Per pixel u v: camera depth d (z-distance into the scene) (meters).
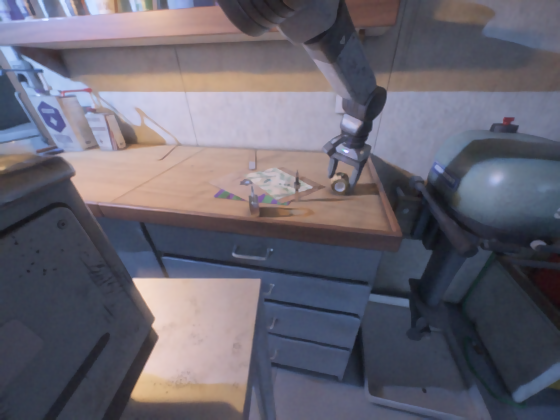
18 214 0.100
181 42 0.824
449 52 0.729
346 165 0.842
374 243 0.471
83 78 1.025
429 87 0.790
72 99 0.981
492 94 0.767
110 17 0.682
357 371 1.050
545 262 0.471
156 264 0.754
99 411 0.142
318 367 0.940
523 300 0.941
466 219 0.560
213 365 0.240
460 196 0.569
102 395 0.141
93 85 1.035
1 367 0.091
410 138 0.893
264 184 0.689
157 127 1.089
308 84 0.860
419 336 0.954
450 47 0.722
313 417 0.911
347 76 0.369
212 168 0.831
